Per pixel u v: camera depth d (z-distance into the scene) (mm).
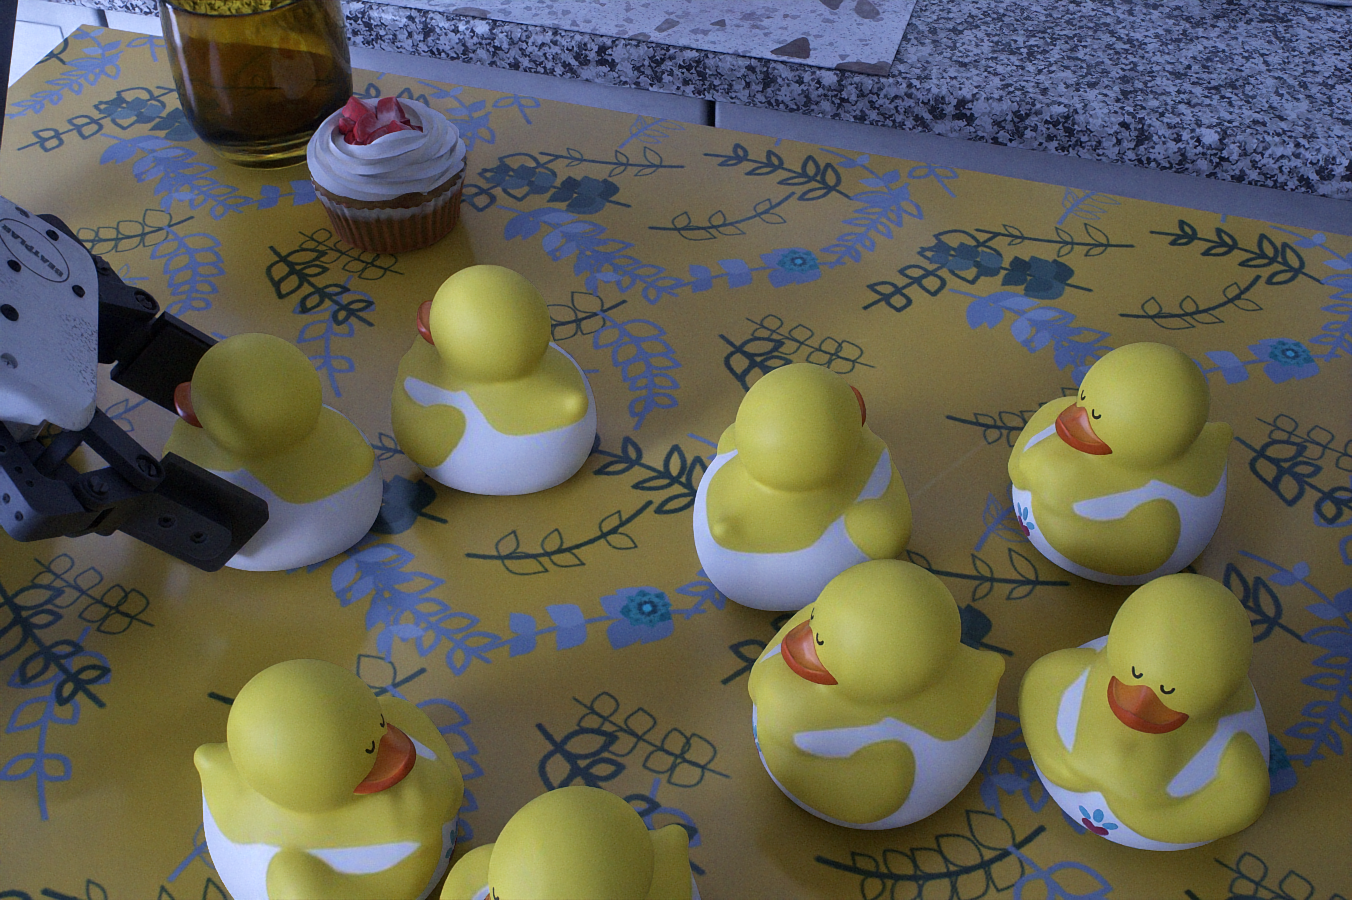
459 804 468
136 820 495
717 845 488
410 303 677
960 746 477
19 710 526
